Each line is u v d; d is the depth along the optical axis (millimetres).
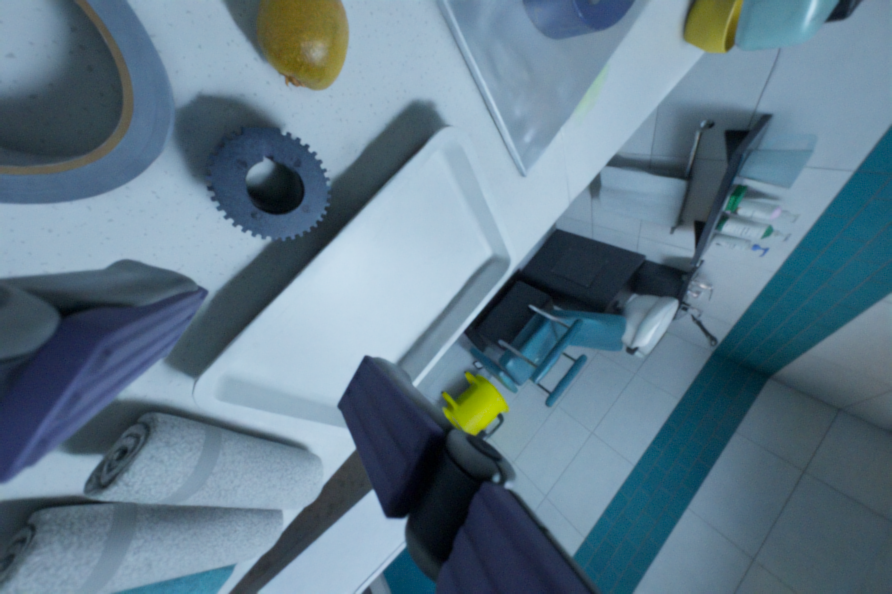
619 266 1887
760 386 1898
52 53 130
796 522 1543
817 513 1530
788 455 1684
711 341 1659
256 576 497
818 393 1718
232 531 266
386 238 279
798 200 1090
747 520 1618
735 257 1436
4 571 178
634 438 2033
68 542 189
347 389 71
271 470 264
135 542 213
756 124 969
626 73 417
